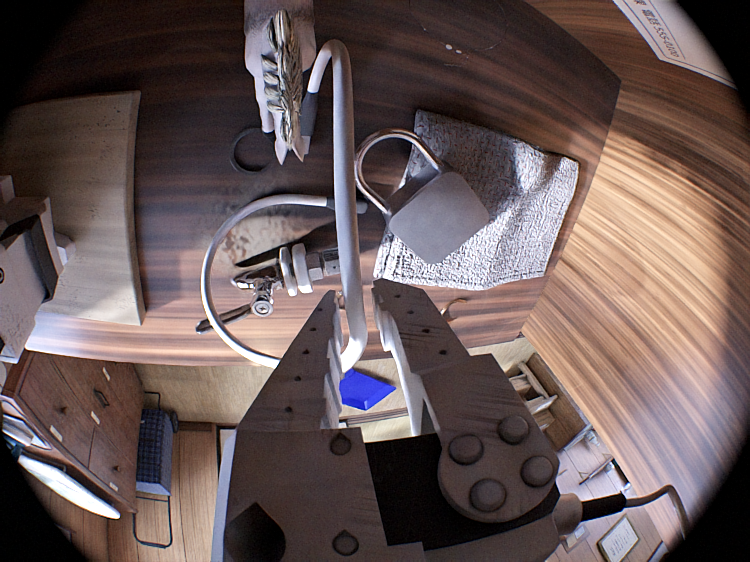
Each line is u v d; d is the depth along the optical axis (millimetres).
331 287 263
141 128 144
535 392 2367
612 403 251
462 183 193
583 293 306
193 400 1573
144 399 1456
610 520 1373
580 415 1884
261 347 278
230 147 172
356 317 104
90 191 136
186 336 245
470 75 190
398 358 97
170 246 197
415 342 84
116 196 147
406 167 221
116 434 886
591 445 2073
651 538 1075
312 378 77
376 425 2306
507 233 267
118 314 191
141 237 184
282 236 223
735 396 109
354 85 176
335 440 55
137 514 989
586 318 300
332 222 230
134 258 182
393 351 105
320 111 180
